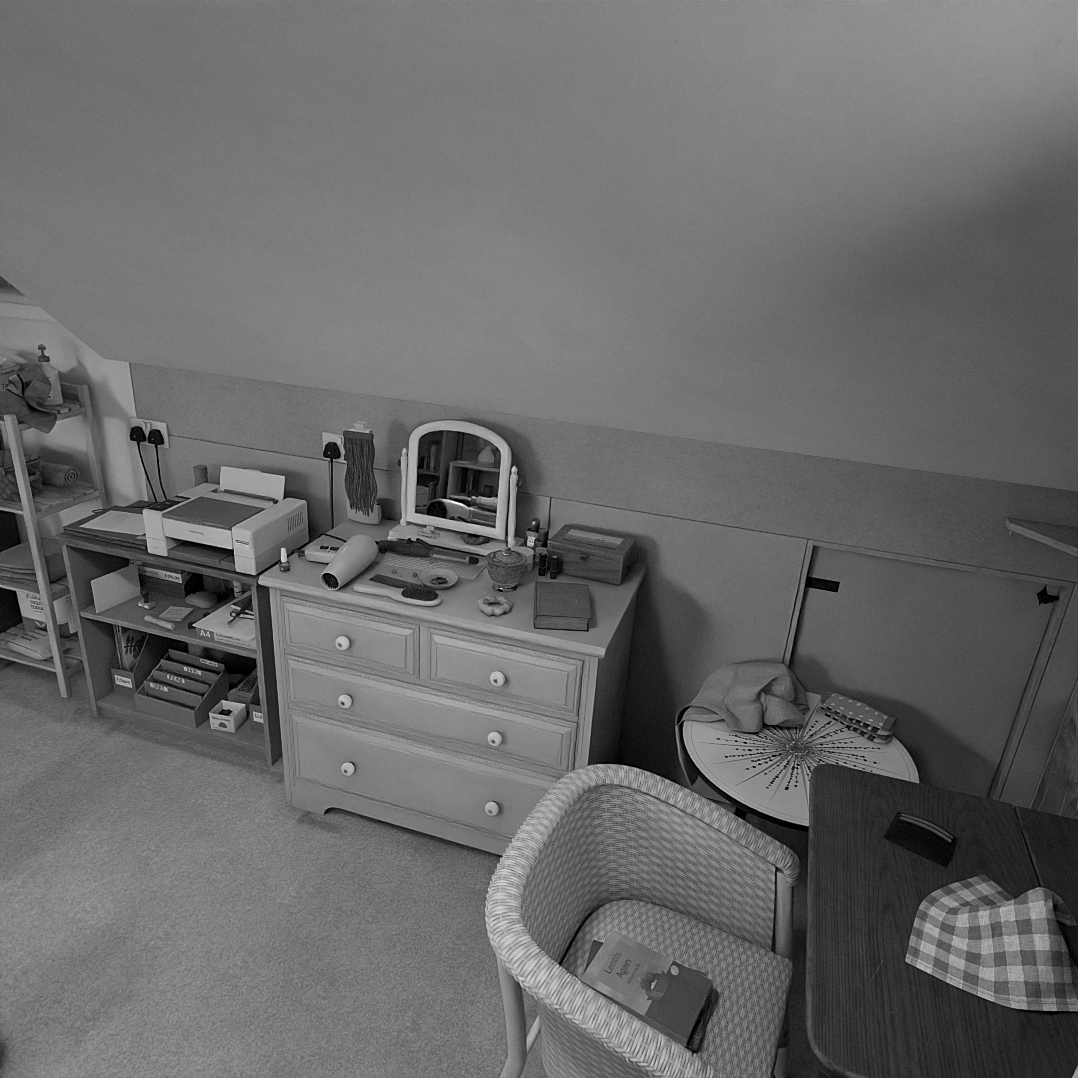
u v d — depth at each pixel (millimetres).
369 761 2275
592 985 1442
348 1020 1844
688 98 1194
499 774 2146
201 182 1681
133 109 1522
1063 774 2101
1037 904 1152
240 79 1383
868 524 2139
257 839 2337
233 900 2134
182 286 2120
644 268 1582
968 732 2288
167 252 1978
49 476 2826
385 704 2180
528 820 1487
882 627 2257
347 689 2204
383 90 1326
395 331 2060
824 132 1190
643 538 2353
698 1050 1386
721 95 1175
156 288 2167
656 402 2065
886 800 1500
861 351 1655
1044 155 1135
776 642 2339
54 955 1955
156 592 2801
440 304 1888
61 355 2784
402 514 2456
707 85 1165
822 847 1380
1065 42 985
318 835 2364
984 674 2215
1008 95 1066
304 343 2251
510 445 2379
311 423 2567
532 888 1426
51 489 2832
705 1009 1457
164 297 2204
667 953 1561
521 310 1827
